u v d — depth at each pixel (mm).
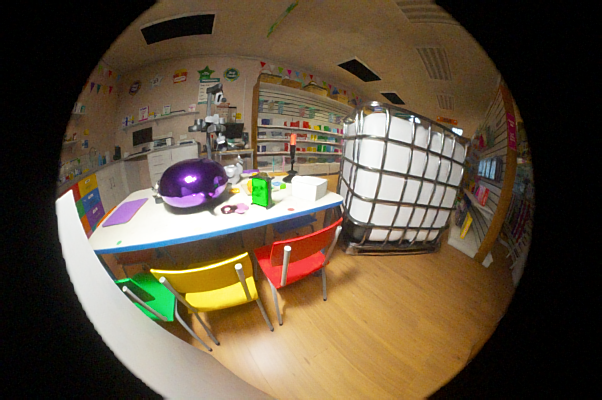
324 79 3155
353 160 1100
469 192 1237
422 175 785
